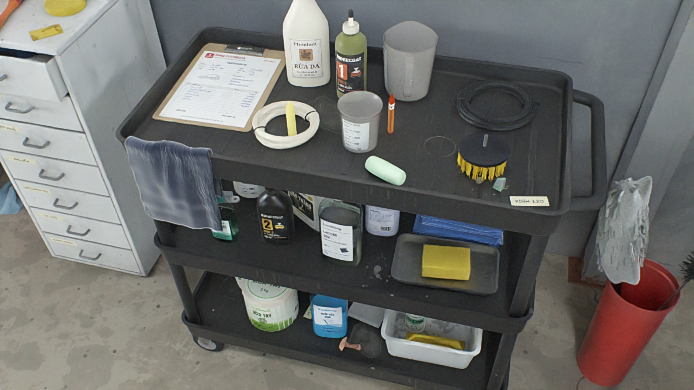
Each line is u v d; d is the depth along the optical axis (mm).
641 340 1612
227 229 1525
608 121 1729
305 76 1440
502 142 1234
